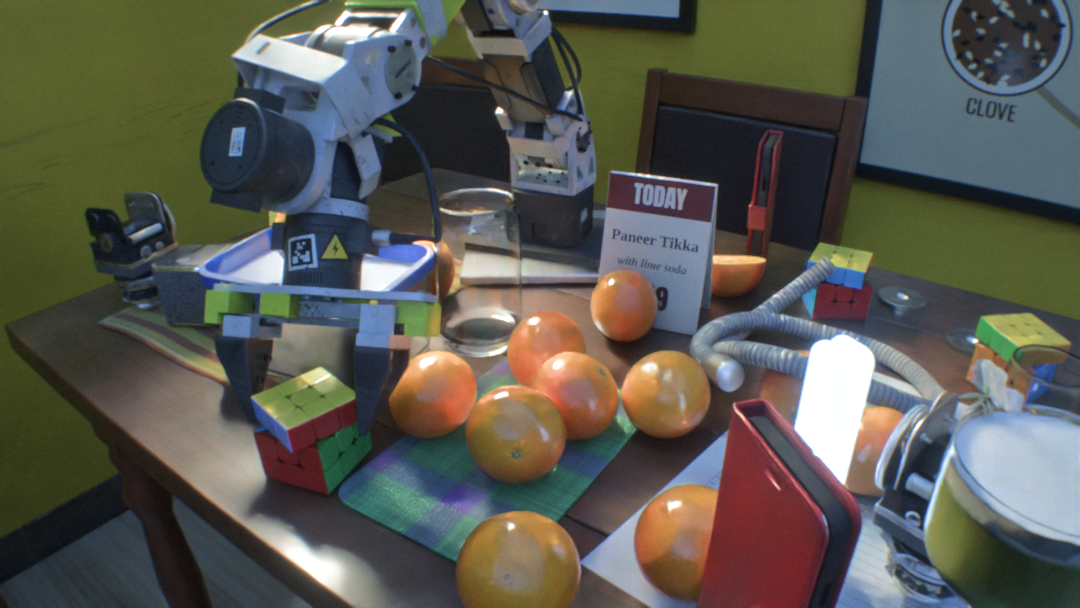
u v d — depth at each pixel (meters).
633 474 0.493
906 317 0.700
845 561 0.253
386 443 0.524
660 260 0.665
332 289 0.469
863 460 0.434
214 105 1.449
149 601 1.280
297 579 0.419
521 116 0.740
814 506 0.245
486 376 0.604
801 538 0.254
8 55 1.088
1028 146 1.073
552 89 0.705
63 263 1.270
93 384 0.589
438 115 1.592
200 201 1.484
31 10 1.097
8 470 1.261
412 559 0.422
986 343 0.573
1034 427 0.258
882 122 1.206
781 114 1.227
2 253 1.169
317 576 0.408
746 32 1.311
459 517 0.453
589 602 0.393
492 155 1.550
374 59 0.460
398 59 0.472
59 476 1.355
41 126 1.171
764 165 0.717
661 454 0.512
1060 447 0.246
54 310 0.717
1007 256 1.172
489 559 0.351
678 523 0.369
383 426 0.544
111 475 1.457
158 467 0.507
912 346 0.647
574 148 0.762
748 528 0.295
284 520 0.450
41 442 1.309
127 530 1.449
